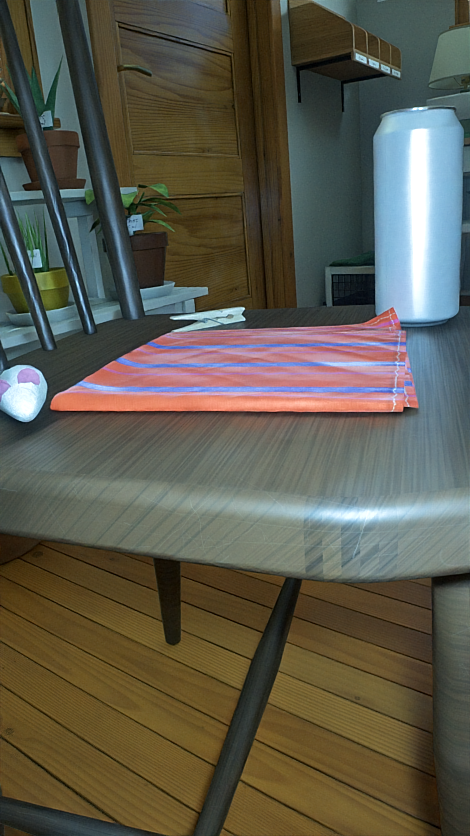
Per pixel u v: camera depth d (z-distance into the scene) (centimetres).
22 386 29.3
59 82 135.0
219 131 201.1
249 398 28.7
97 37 140.1
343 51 203.9
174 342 44.6
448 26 236.6
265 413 28.7
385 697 66.5
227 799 38.0
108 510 22.7
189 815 54.6
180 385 33.1
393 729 62.1
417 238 41.7
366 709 65.1
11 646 80.0
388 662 71.7
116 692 70.6
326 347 39.0
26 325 94.9
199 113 191.2
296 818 53.5
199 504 21.2
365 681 69.1
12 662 76.9
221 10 191.9
